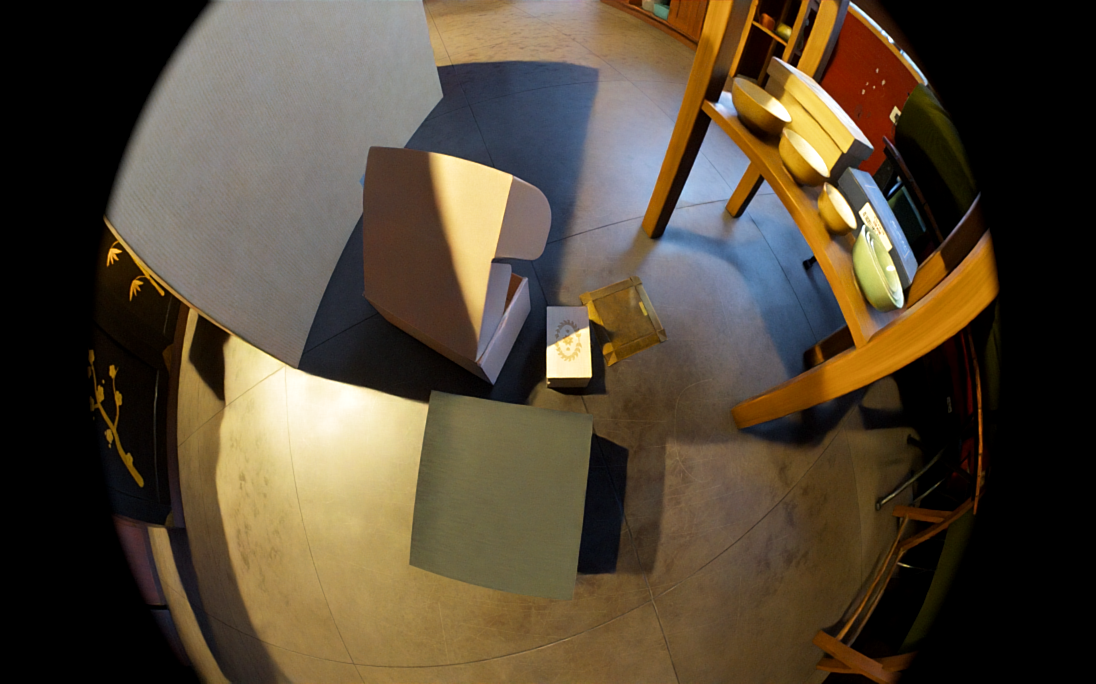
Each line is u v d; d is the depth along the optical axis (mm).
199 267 191
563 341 428
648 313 496
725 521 390
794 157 198
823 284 537
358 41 332
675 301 510
